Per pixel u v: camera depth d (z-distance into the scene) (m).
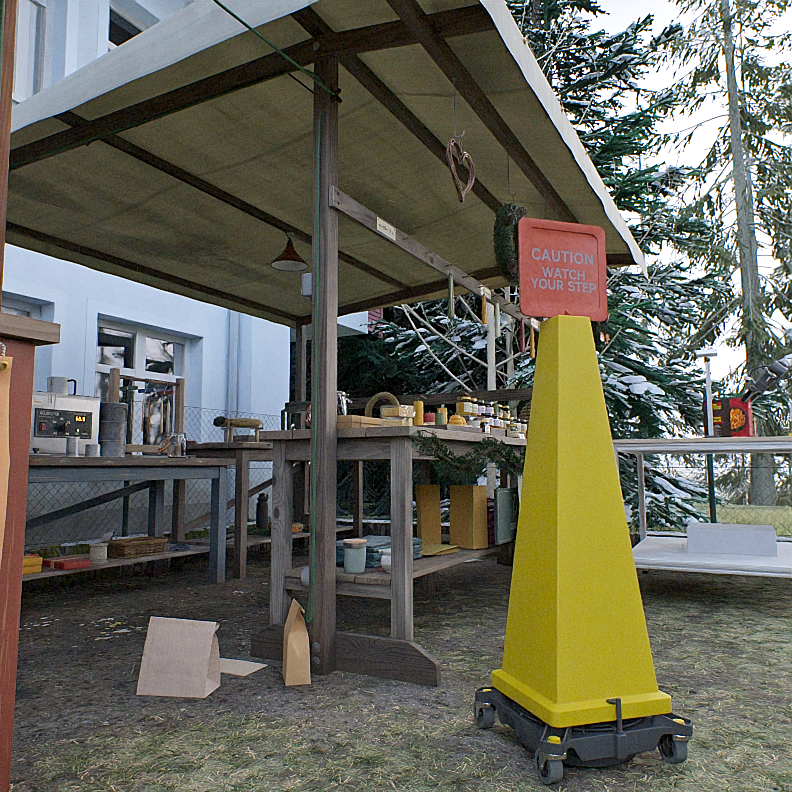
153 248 4.065
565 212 3.577
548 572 1.561
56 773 1.493
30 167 3.125
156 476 3.547
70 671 2.235
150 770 1.485
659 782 1.438
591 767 1.506
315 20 2.335
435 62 2.235
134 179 3.299
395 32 2.218
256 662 2.319
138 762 1.543
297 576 2.380
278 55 2.430
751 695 1.983
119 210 3.561
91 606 3.279
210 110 2.812
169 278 4.569
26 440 1.055
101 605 3.266
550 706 1.463
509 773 1.478
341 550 2.539
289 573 2.397
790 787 1.420
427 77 2.603
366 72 2.637
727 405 3.467
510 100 2.642
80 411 3.425
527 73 2.217
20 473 1.044
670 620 2.927
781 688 2.034
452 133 3.094
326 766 1.515
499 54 2.350
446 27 2.128
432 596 3.474
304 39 2.477
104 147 3.023
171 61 2.260
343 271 4.865
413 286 5.412
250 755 1.575
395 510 2.212
